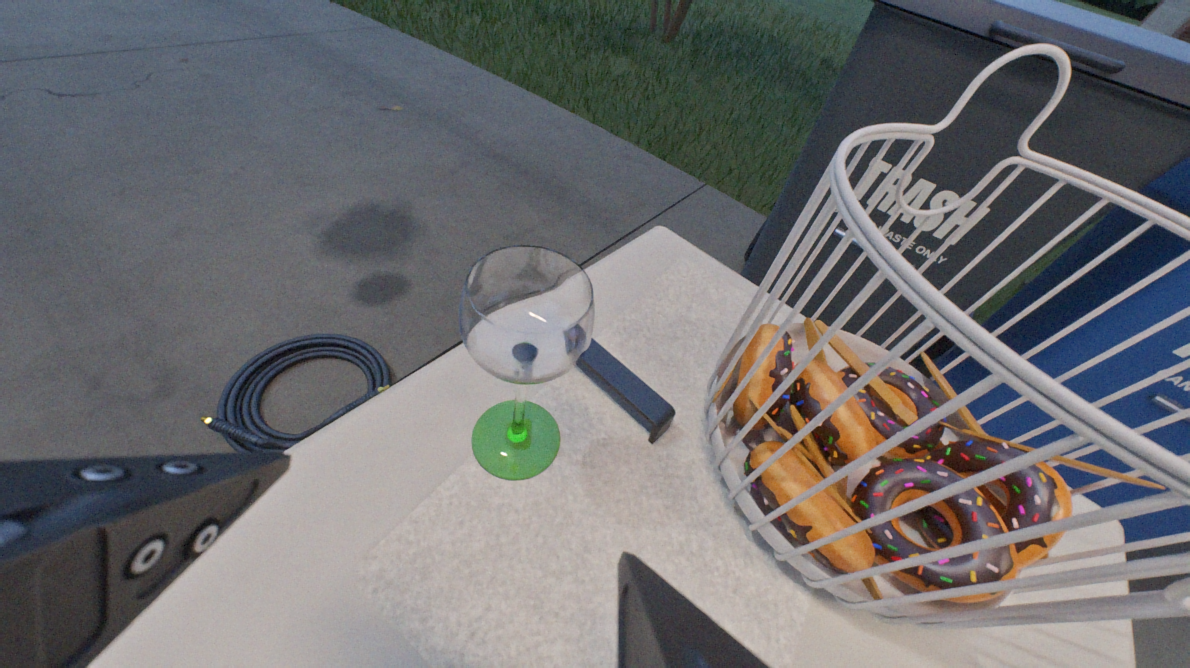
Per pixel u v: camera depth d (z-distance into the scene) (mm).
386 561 288
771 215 1204
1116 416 951
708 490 364
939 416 176
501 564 299
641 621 97
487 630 274
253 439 971
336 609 269
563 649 275
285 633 257
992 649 326
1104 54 676
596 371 388
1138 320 849
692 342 473
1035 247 881
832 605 325
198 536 91
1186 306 794
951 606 318
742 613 308
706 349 470
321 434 338
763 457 309
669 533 335
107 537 70
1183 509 961
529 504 329
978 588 214
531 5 4352
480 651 266
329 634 260
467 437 357
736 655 90
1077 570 178
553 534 318
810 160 1040
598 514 334
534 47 3370
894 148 923
